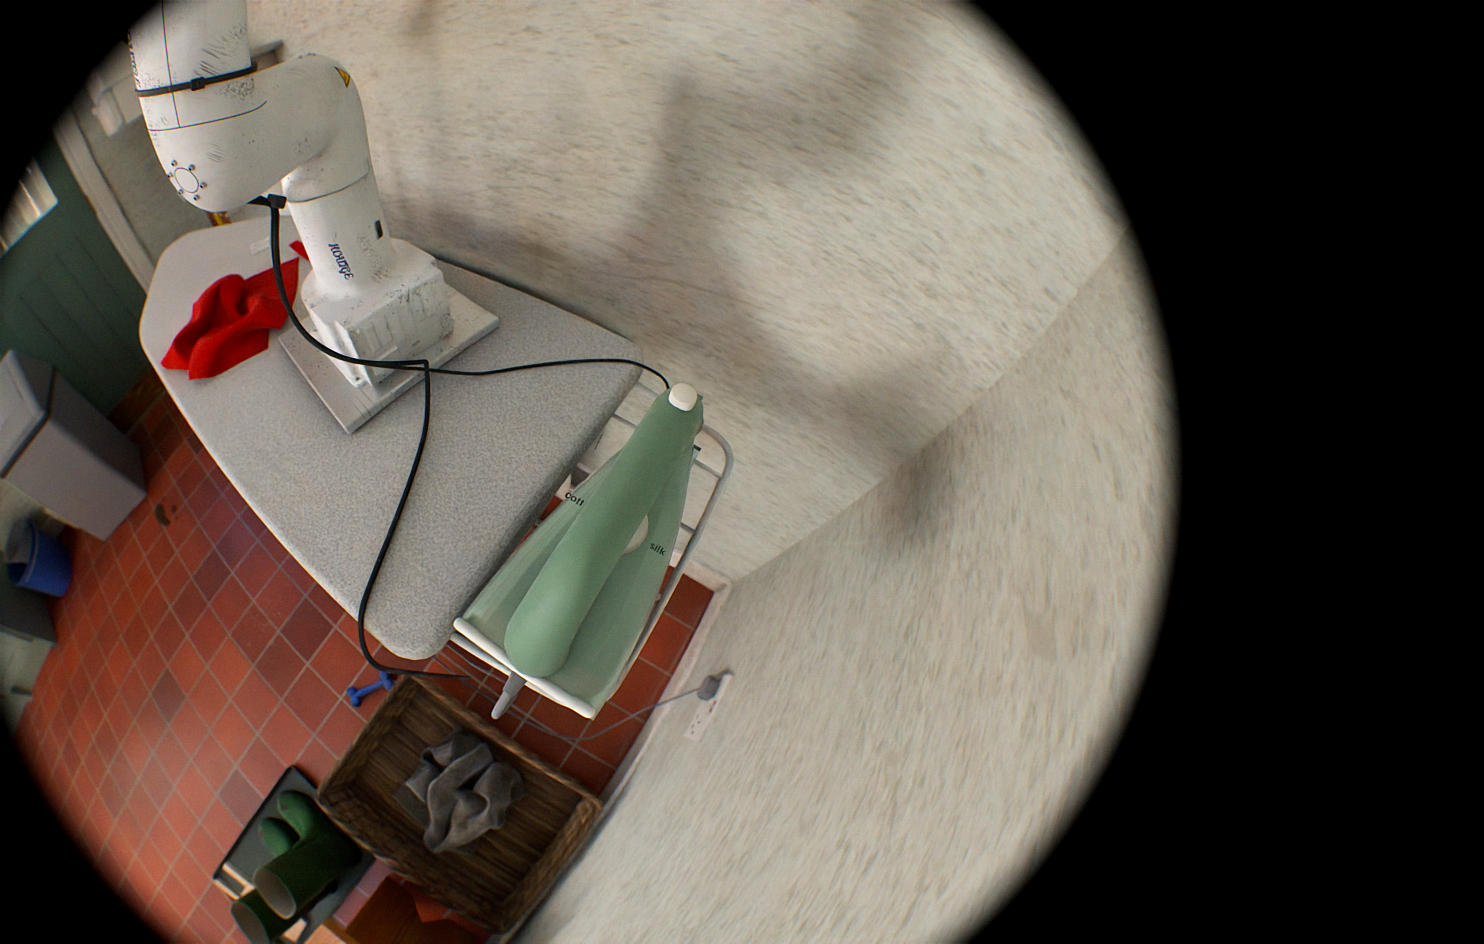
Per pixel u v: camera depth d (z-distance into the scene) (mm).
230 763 795
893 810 191
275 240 234
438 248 734
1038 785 90
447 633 283
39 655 713
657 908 347
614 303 617
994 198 198
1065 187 132
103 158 629
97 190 678
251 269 500
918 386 399
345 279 309
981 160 184
